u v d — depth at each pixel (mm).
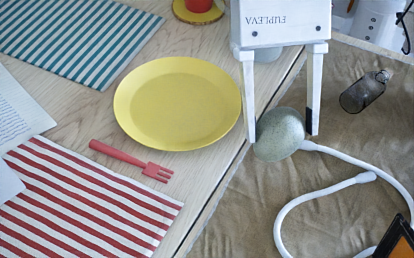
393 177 688
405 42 1986
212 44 858
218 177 688
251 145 721
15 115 747
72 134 733
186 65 809
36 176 683
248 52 567
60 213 646
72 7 914
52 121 747
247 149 717
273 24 553
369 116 758
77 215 646
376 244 625
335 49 851
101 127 742
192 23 888
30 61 826
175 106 763
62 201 659
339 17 1960
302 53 846
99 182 677
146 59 834
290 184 680
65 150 710
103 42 855
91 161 699
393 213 653
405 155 712
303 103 773
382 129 742
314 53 581
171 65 809
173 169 696
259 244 624
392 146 722
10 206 655
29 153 707
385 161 705
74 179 681
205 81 796
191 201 664
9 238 626
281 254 611
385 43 961
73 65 820
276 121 604
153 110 757
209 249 620
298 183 681
